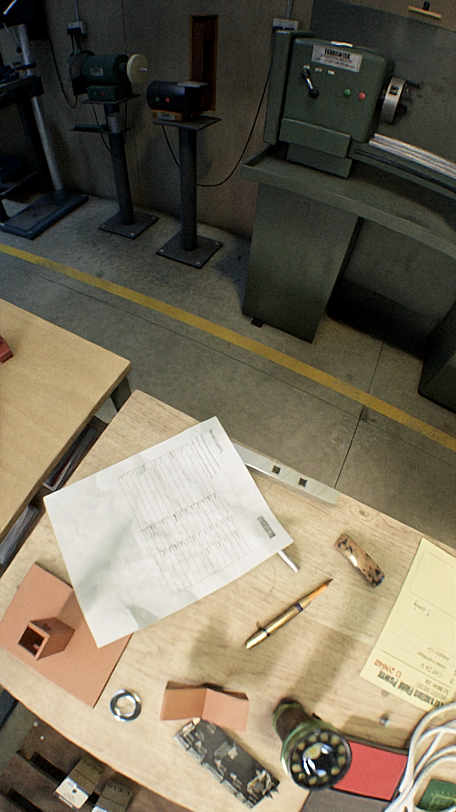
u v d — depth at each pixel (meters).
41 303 1.817
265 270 1.490
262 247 1.398
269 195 1.185
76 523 0.439
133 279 1.915
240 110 1.477
